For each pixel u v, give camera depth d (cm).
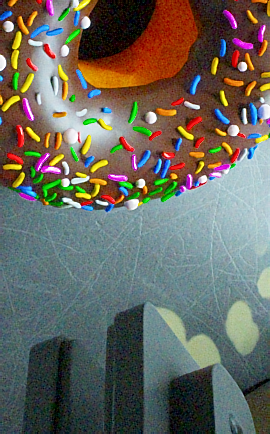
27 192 25.2
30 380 15.6
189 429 14.4
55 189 25.3
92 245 32.2
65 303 32.8
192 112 25.7
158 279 34.2
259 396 38.1
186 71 25.8
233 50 25.4
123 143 25.2
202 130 25.9
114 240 32.5
